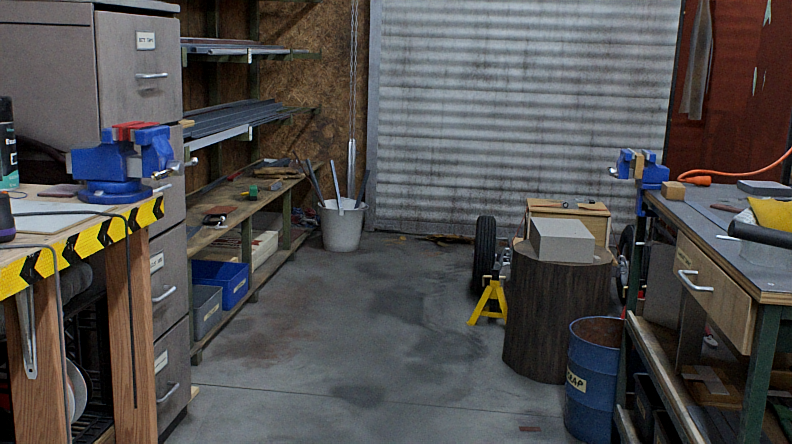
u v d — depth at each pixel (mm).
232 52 2963
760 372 1123
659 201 1734
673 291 1966
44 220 1316
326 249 4315
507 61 4456
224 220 3080
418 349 2942
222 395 2501
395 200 4747
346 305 3409
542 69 4452
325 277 3807
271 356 2826
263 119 3757
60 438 1323
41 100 1710
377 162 4709
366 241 4538
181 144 2149
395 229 4726
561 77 4438
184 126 2192
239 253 3579
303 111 4282
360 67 4617
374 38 4482
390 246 4444
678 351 1682
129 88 1814
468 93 4539
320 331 3089
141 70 1871
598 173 4550
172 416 2212
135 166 1503
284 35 4631
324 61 4637
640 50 4352
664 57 4341
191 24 3680
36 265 1165
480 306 3214
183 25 3585
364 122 4694
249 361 2774
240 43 3628
